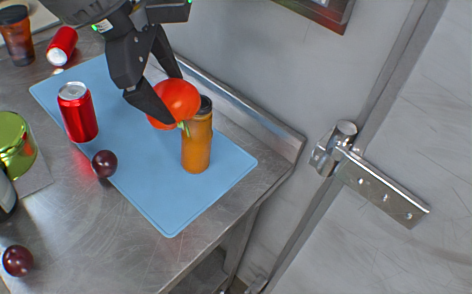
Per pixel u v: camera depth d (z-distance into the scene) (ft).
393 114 1.341
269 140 2.325
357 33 1.562
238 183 2.115
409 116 1.293
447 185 1.319
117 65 1.083
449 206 1.359
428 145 1.296
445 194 1.347
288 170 2.264
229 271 3.655
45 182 1.869
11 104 2.266
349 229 1.897
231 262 3.472
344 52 1.669
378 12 1.432
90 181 1.943
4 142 1.718
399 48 1.444
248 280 4.087
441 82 1.128
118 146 2.154
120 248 1.695
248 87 2.291
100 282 1.552
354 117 1.840
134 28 1.125
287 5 1.726
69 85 1.922
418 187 1.431
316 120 2.042
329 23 1.622
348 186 1.731
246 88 2.309
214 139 2.331
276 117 2.263
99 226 1.758
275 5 1.791
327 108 1.937
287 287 2.814
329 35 1.674
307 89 1.963
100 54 2.842
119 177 1.991
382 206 1.567
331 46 1.701
